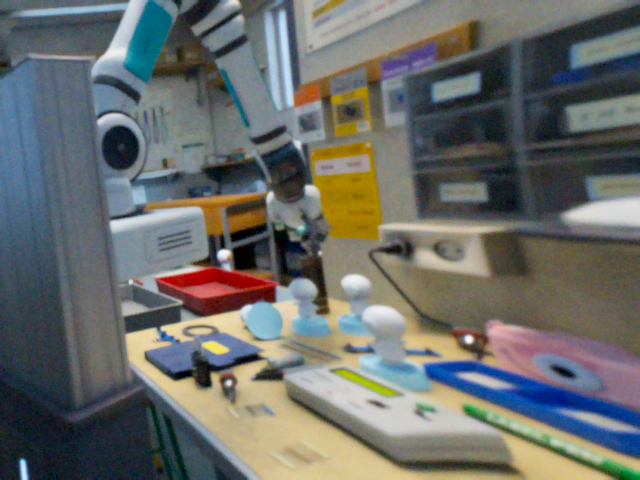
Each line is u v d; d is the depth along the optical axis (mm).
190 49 4635
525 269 902
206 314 1340
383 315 782
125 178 684
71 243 551
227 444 656
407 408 655
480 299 956
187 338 1080
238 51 817
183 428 748
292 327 1040
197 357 835
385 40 1031
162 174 4605
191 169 4931
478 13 910
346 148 1137
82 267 557
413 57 944
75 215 556
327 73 1164
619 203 444
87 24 4699
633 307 843
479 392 755
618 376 765
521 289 912
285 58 4035
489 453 622
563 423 705
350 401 671
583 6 835
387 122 997
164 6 760
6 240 646
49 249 544
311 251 1106
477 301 960
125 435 559
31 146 551
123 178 682
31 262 588
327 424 684
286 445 642
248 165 4356
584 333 879
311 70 1208
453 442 615
